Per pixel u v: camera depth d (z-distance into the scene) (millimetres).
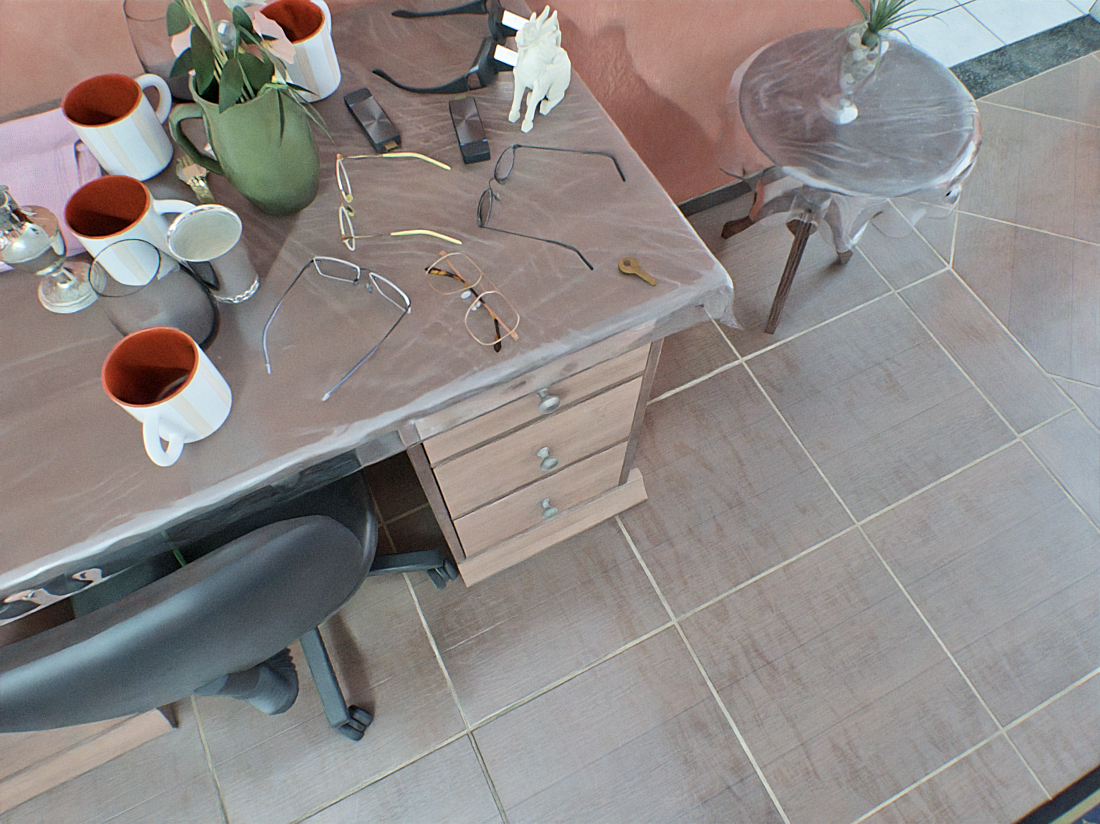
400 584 1443
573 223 845
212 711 1340
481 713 1340
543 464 1098
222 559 615
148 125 830
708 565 1461
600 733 1326
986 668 1377
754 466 1555
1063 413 1614
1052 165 1933
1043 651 1391
